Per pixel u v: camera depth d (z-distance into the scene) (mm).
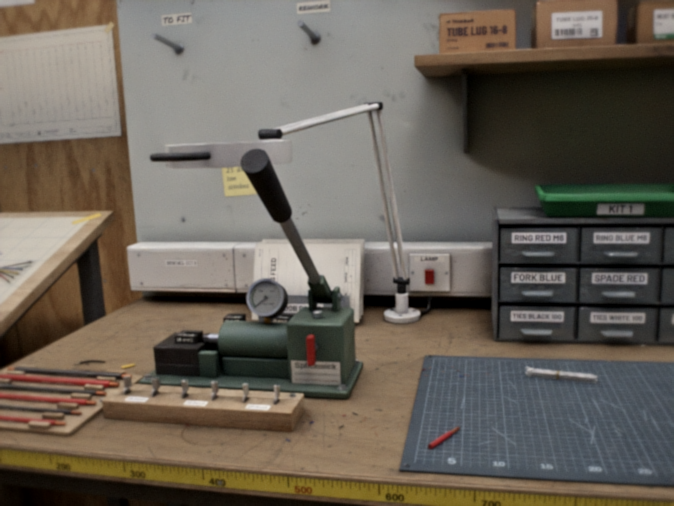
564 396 845
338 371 886
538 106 1226
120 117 1736
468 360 993
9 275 1304
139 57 1375
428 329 1164
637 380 884
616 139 1207
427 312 1261
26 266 1344
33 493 2057
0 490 1970
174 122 1387
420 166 1295
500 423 776
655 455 681
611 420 769
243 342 924
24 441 776
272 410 786
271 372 926
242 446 750
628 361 958
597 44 1044
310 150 1336
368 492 676
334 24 1276
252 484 704
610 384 876
